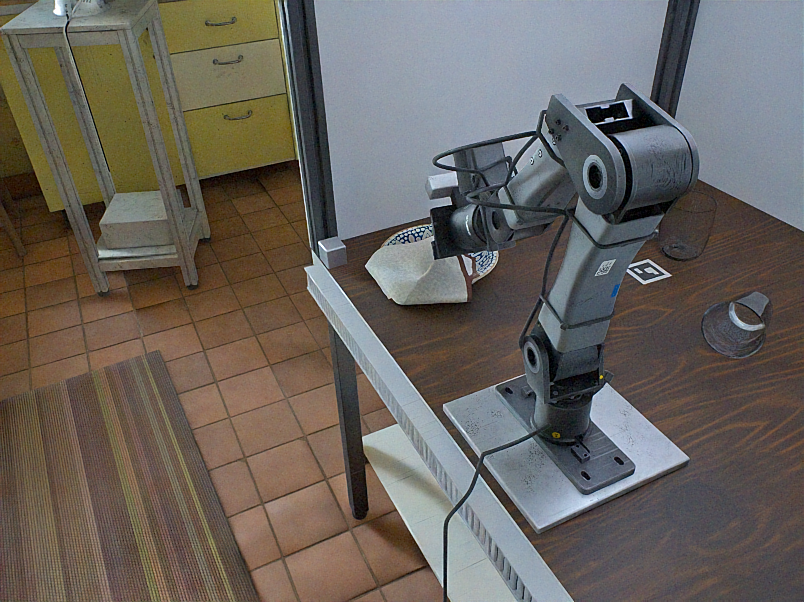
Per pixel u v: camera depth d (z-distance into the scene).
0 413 1.972
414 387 0.938
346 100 1.123
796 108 1.178
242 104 2.827
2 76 2.422
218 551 1.581
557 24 1.225
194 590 1.505
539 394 0.787
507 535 0.747
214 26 2.628
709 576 0.699
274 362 2.121
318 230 1.180
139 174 2.795
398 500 1.403
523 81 1.256
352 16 1.057
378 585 1.509
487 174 0.873
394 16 1.086
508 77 1.237
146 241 2.403
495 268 1.168
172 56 2.620
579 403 0.794
